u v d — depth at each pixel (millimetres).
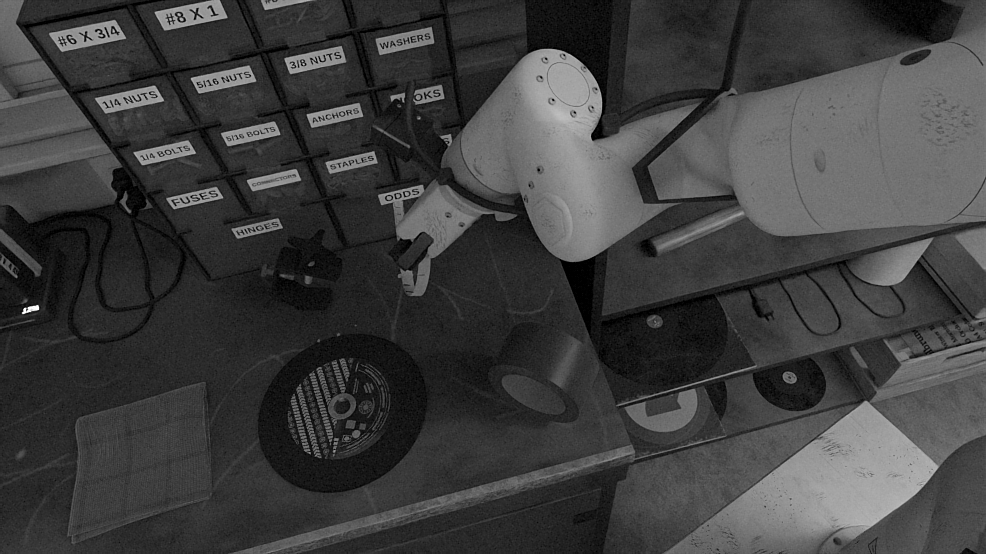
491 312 862
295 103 741
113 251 981
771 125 337
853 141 303
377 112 776
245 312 894
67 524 736
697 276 1029
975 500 453
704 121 468
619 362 1333
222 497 741
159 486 746
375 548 802
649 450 1579
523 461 738
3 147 922
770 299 1403
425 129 582
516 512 815
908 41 784
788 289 1414
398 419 773
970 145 268
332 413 784
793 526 731
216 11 637
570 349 700
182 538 717
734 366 1309
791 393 1639
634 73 789
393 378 806
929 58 288
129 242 989
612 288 1028
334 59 707
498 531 857
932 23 762
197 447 771
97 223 1019
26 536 732
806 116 323
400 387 798
